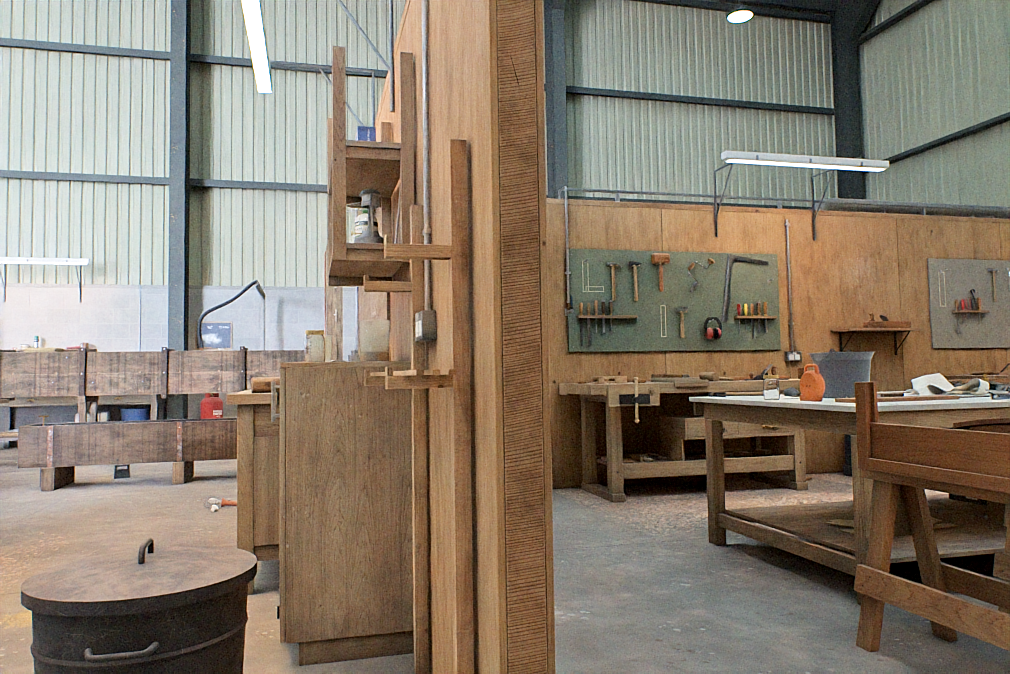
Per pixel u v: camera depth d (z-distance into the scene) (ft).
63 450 21.681
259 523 10.925
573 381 20.439
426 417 8.045
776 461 19.241
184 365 29.474
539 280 5.191
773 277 22.140
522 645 5.003
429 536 7.858
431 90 7.670
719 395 13.549
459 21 6.228
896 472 8.041
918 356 23.352
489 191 5.198
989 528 11.552
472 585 5.602
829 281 22.694
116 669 4.796
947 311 23.657
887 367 23.037
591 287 20.668
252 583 10.847
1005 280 24.312
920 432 7.791
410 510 8.498
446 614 6.881
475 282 5.645
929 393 12.412
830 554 10.539
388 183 10.299
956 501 13.897
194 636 5.037
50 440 21.600
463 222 5.748
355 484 8.362
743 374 21.767
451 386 5.649
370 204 8.888
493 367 5.095
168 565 5.300
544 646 5.040
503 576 5.003
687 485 20.403
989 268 24.067
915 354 23.328
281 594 8.104
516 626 5.000
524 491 5.069
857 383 8.612
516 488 5.056
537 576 5.057
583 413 19.880
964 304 23.840
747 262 21.949
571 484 20.250
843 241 22.905
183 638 4.983
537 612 5.042
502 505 5.030
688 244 21.567
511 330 5.113
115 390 28.799
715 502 13.469
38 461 21.503
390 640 8.389
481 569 5.466
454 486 5.612
